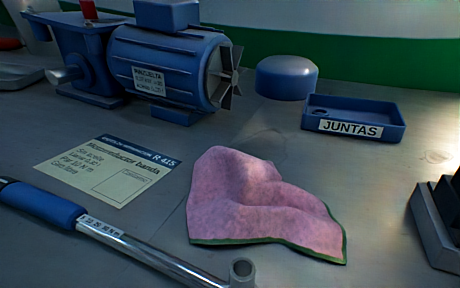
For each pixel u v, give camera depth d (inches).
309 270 10.05
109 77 20.44
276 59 24.12
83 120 18.97
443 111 21.75
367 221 12.11
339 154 16.42
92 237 11.00
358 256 10.63
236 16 28.19
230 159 12.57
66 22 18.48
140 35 17.29
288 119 20.12
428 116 21.00
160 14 16.00
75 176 14.00
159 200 12.75
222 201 11.40
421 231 11.48
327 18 25.48
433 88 25.33
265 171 12.46
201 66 15.66
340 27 25.46
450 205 10.46
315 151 16.62
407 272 10.22
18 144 16.30
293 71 22.04
